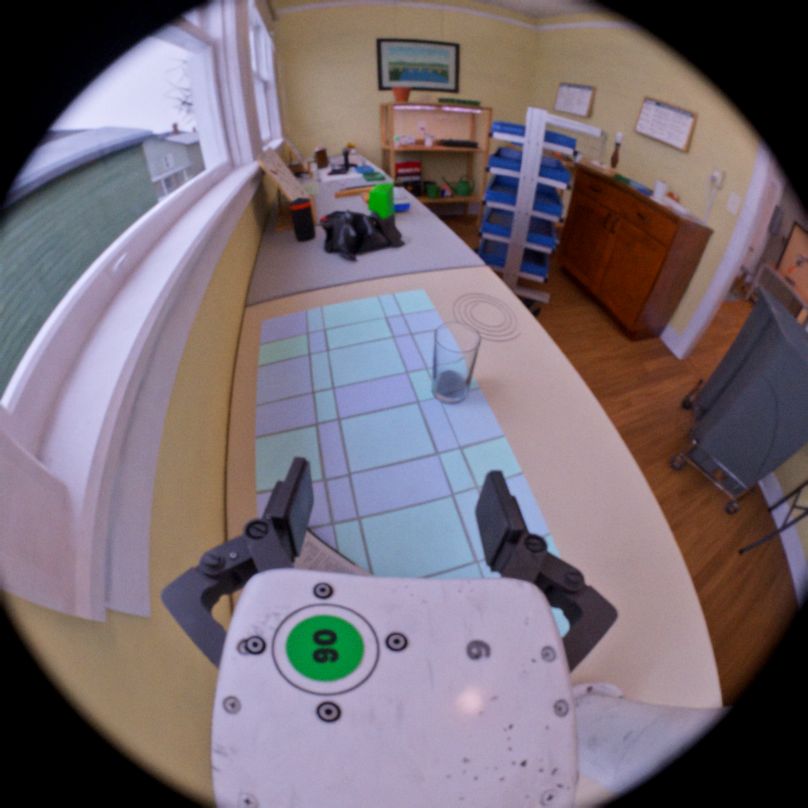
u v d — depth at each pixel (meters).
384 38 1.334
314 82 1.583
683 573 0.291
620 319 1.657
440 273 0.723
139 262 0.320
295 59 1.353
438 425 0.459
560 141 0.969
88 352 0.201
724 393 0.895
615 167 1.427
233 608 0.301
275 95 1.397
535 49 1.447
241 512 0.378
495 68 1.665
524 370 0.526
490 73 1.712
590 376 1.516
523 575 0.098
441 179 2.600
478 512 0.155
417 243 0.833
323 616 0.073
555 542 0.349
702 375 1.538
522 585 0.088
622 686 0.215
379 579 0.088
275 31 1.061
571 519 0.365
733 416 0.792
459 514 0.378
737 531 0.890
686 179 1.054
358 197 1.158
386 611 0.077
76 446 0.139
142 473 0.212
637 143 1.258
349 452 0.434
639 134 1.194
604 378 1.508
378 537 0.362
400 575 0.333
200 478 0.344
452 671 0.060
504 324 0.603
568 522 0.363
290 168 1.724
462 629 0.072
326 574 0.088
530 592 0.085
